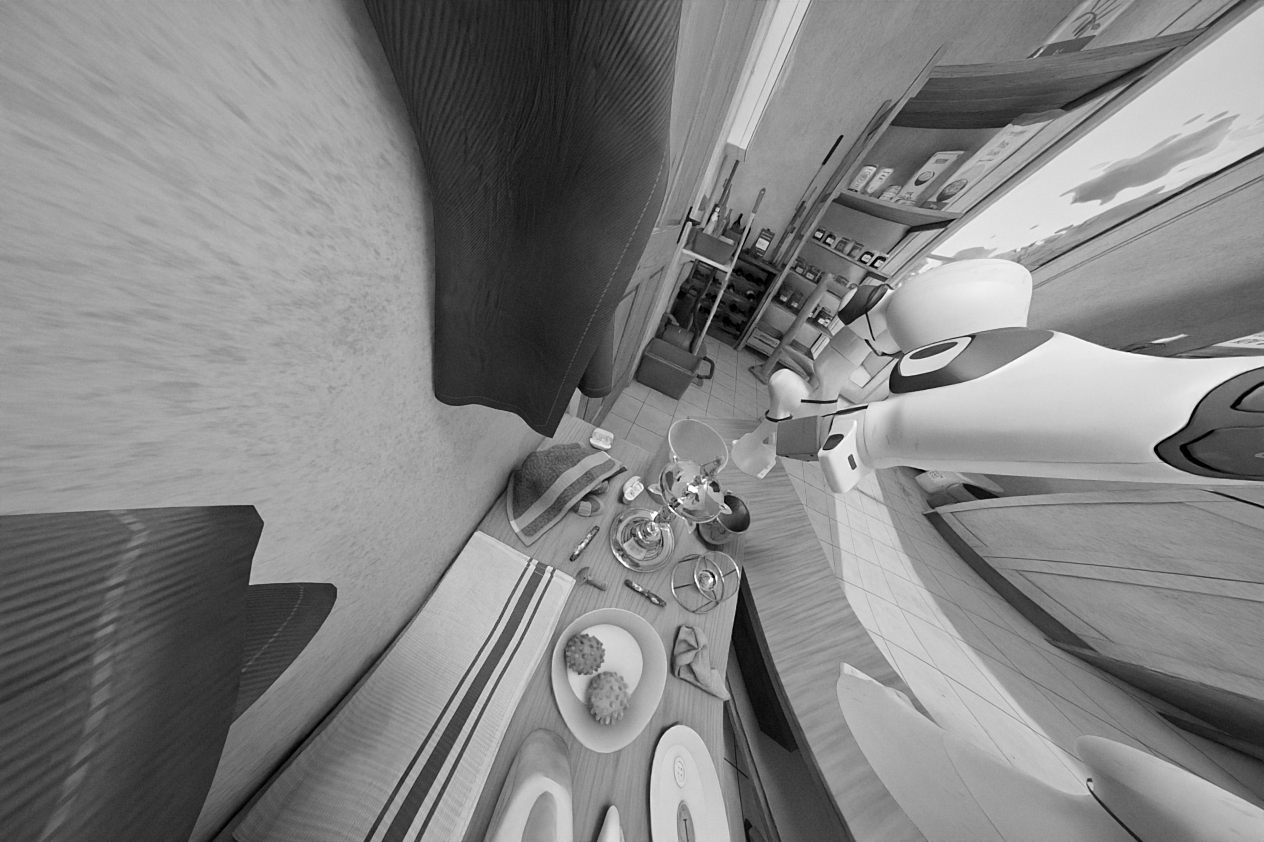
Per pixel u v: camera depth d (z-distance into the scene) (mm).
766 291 2171
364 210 124
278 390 125
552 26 93
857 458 285
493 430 397
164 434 113
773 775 628
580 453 575
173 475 120
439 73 105
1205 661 1214
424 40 102
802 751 508
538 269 166
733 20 505
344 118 114
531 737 282
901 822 489
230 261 105
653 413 1687
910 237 1784
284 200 108
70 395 102
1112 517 1369
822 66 1555
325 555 186
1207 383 167
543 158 120
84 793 50
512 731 295
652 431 1585
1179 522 1308
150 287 100
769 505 912
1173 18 1455
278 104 105
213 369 112
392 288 151
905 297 384
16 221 91
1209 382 167
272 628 91
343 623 236
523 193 137
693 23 368
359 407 165
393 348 173
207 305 105
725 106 707
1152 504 1345
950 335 344
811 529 887
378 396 177
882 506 1737
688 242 1371
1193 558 1272
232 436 123
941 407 214
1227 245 1734
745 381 2279
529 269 171
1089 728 1144
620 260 144
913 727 485
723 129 796
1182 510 1316
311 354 129
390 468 217
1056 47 1324
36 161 90
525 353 226
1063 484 1808
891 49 1505
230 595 65
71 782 50
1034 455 186
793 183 1823
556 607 404
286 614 93
